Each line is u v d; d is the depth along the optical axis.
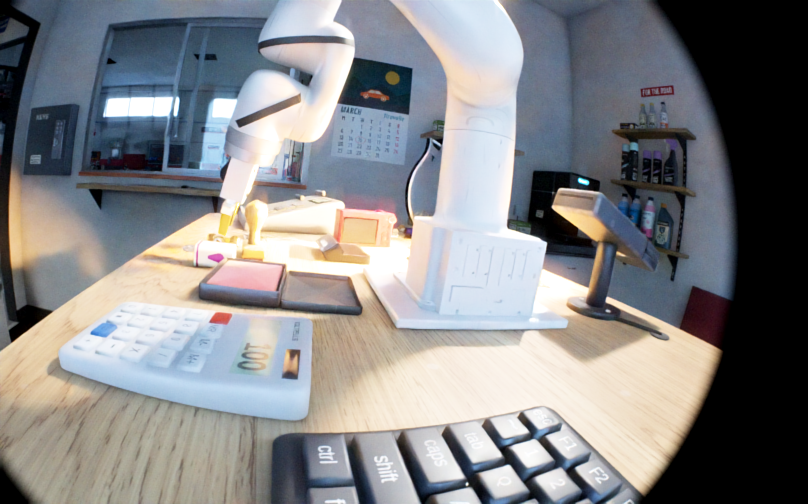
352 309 0.323
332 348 0.254
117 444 0.117
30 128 1.618
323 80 0.436
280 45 0.414
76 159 1.809
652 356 0.233
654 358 0.228
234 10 1.801
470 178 0.348
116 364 0.158
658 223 1.360
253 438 0.146
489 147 0.338
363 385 0.207
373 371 0.225
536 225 2.131
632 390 0.181
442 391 0.203
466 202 0.352
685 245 1.219
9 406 0.106
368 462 0.113
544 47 2.094
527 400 0.189
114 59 7.622
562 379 0.213
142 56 7.688
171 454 0.123
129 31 5.852
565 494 0.080
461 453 0.117
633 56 1.472
